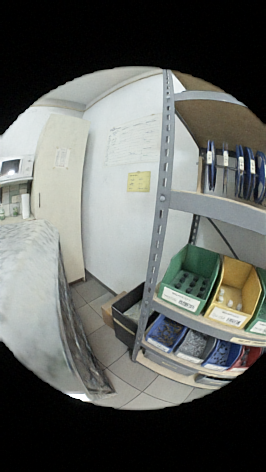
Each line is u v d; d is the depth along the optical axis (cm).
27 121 55.5
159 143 68.4
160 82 43.8
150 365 55.9
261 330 15.1
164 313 35.7
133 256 104.8
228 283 42.6
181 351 41.9
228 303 31.7
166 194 27.9
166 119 21.8
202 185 36.5
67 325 25.6
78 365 14.2
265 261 42.9
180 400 23.1
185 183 66.6
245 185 27.1
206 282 43.5
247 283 34.0
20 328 7.5
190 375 40.6
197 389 30.3
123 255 112.3
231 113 14.9
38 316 12.4
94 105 97.7
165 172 26.6
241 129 20.0
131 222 98.7
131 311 85.3
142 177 83.5
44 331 10.9
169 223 79.1
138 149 79.4
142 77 46.5
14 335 5.6
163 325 58.4
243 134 22.2
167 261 85.6
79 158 100.9
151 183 80.6
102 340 80.9
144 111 65.8
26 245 24.9
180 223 74.4
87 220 140.2
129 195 94.4
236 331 21.1
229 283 42.3
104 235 124.1
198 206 24.1
